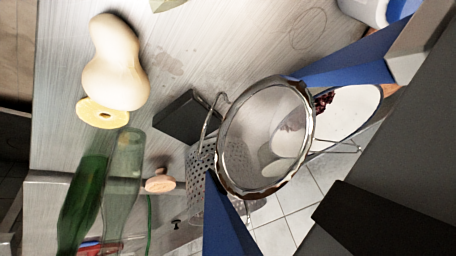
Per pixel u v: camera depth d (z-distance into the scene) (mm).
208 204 89
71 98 265
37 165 362
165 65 260
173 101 314
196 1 208
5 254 743
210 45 253
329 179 477
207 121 74
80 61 228
